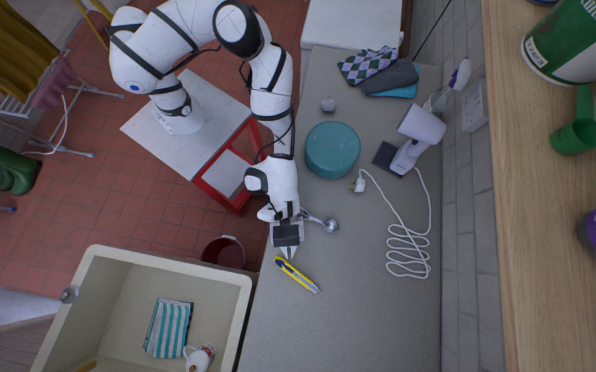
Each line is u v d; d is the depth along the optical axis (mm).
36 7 2287
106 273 880
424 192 853
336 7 1205
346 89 986
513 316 264
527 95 357
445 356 682
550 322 261
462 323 643
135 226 1665
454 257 726
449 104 925
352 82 970
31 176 1722
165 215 1695
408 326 717
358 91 984
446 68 1005
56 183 1746
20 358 874
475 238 655
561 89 362
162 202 1724
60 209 1688
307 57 1226
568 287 273
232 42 510
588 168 321
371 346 698
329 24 1167
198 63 2129
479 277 615
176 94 772
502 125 339
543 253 284
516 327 259
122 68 565
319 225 805
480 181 679
